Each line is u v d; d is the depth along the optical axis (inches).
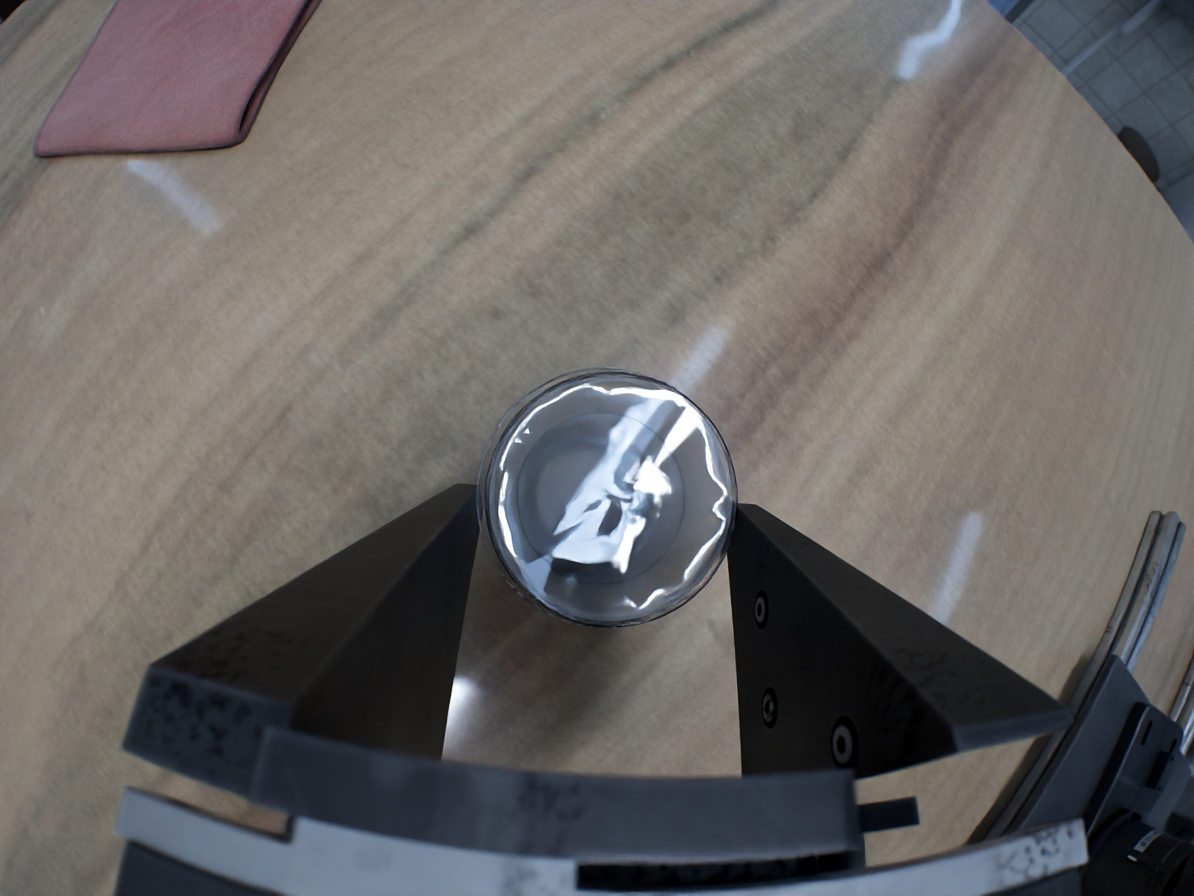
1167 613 9.03
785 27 9.68
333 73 8.66
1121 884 5.43
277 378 7.95
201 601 7.42
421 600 3.42
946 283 9.22
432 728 3.73
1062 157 10.21
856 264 9.05
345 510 7.82
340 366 8.06
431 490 7.97
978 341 9.14
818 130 9.36
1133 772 6.99
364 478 7.90
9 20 8.23
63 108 7.64
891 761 2.06
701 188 8.93
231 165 8.28
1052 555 8.80
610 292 8.56
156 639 7.25
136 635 7.21
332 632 2.27
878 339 8.91
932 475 8.71
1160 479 9.39
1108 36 36.47
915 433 8.77
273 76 8.46
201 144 8.00
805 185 9.15
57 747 6.70
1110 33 35.99
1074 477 9.06
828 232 9.07
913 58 9.99
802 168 9.19
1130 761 7.01
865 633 2.57
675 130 9.04
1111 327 9.68
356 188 8.42
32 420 7.39
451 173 8.58
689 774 7.77
